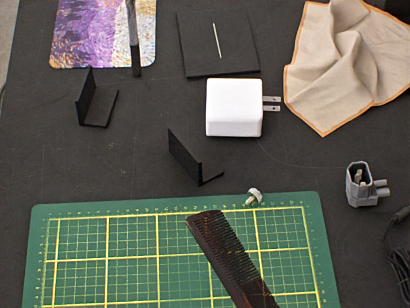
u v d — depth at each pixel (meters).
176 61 0.930
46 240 0.757
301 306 0.707
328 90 0.876
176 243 0.754
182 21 0.972
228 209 0.781
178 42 0.953
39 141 0.846
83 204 0.786
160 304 0.710
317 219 0.772
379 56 0.910
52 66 0.924
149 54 0.937
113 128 0.858
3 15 2.328
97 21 0.979
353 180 0.781
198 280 0.726
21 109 0.879
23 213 0.781
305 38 0.954
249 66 0.917
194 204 0.786
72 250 0.749
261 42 0.952
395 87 0.889
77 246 0.752
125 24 0.975
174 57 0.935
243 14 0.981
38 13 0.993
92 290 0.720
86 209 0.782
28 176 0.814
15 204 0.789
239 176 0.812
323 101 0.877
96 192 0.799
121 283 0.725
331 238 0.759
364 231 0.765
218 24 0.968
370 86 0.882
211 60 0.924
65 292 0.718
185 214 0.777
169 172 0.816
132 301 0.712
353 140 0.845
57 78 0.912
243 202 0.787
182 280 0.726
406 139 0.845
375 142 0.843
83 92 0.848
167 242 0.755
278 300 0.712
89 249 0.750
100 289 0.720
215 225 0.766
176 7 0.999
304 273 0.731
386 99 0.885
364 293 0.718
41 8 1.000
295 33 0.964
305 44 0.946
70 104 0.883
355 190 0.760
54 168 0.821
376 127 0.857
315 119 0.864
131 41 0.870
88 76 0.862
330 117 0.866
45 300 0.712
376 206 0.785
